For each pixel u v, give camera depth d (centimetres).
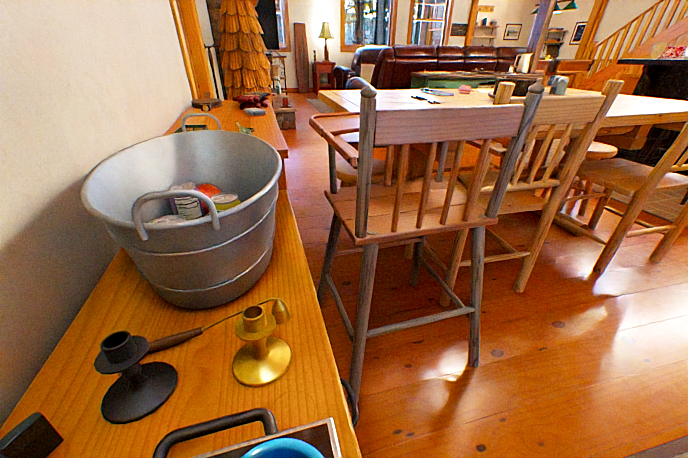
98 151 73.9
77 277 60.3
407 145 69.4
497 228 205.4
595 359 119.6
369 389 106.9
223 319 51.4
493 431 96.1
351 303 142.7
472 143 91.7
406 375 111.8
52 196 56.5
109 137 80.2
